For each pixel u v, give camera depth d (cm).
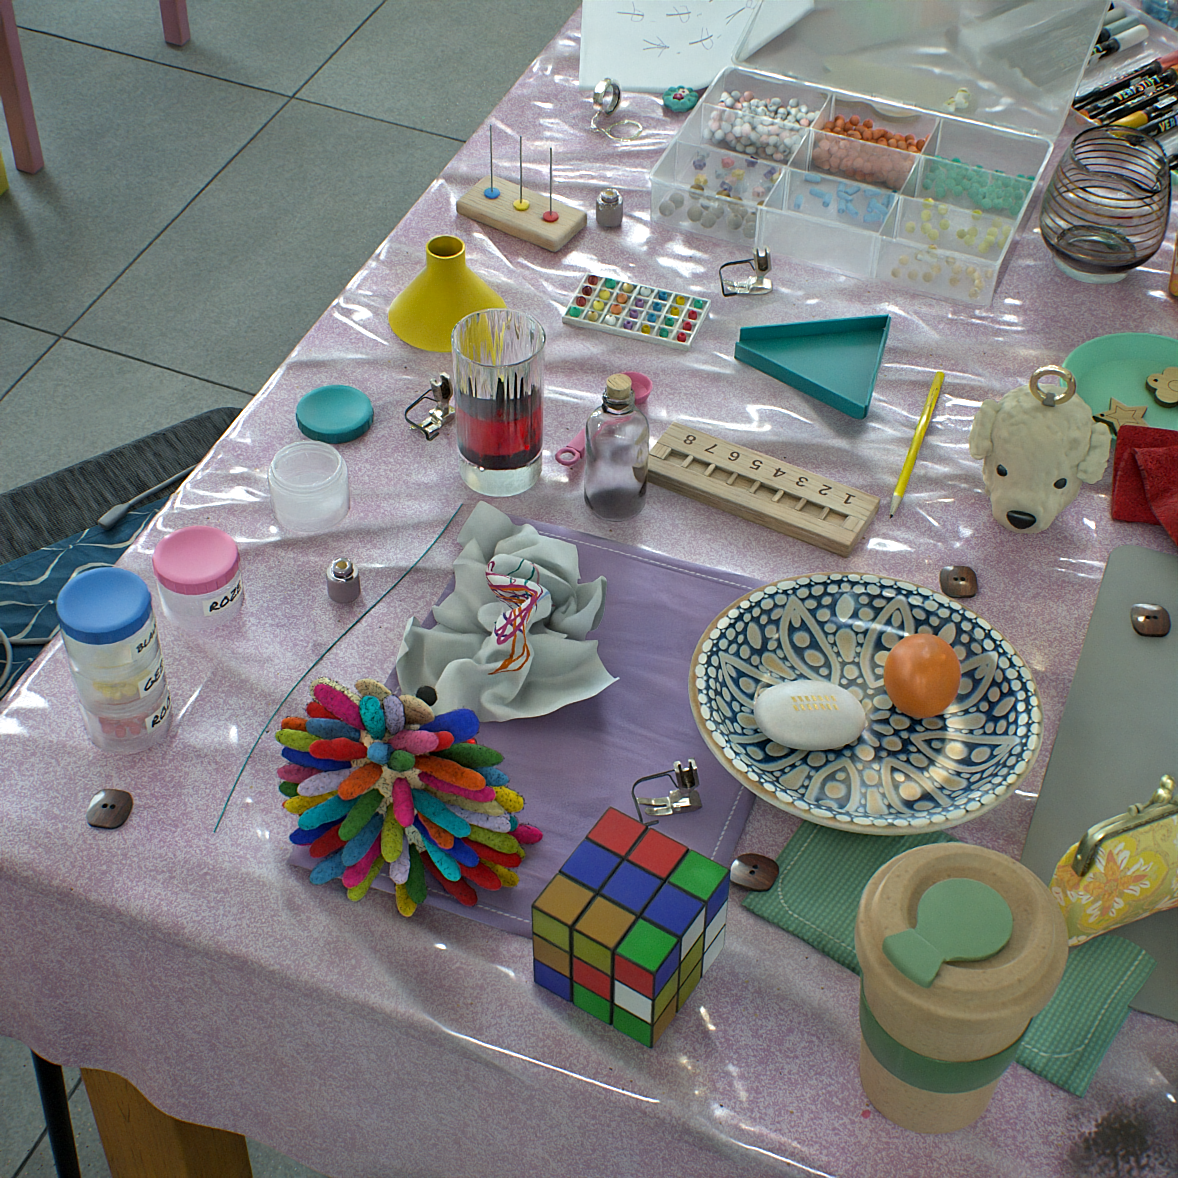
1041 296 147.6
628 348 142.7
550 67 167.6
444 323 141.5
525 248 150.5
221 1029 114.0
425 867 111.2
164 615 124.2
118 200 281.6
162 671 115.1
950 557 128.9
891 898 93.3
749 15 165.4
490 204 152.2
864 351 142.4
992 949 91.6
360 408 136.4
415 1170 115.8
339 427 135.0
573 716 119.0
